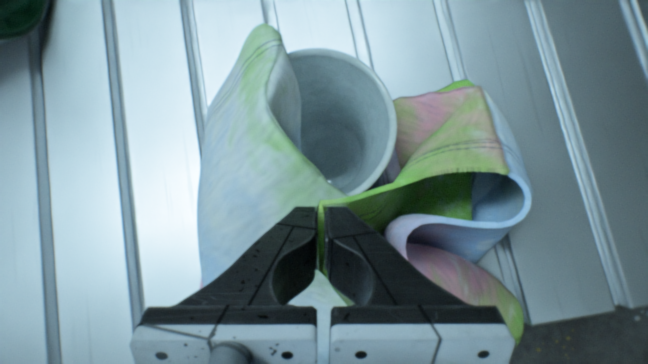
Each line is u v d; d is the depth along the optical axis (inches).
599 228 10.78
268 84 6.71
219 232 7.99
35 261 11.62
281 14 12.20
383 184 10.81
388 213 8.35
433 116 10.35
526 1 12.11
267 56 7.31
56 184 11.94
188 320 3.86
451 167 7.33
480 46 11.52
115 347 11.04
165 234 11.42
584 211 10.57
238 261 5.23
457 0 11.80
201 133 12.08
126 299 11.22
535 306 10.31
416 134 10.27
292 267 5.61
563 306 10.25
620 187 10.59
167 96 12.09
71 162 12.01
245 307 4.01
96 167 11.92
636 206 10.49
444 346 3.78
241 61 8.18
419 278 4.99
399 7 11.92
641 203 10.49
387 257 5.36
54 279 11.90
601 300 10.20
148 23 12.53
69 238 11.64
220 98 8.98
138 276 11.77
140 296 11.68
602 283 10.26
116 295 11.26
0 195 12.03
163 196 11.60
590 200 10.94
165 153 11.81
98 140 12.05
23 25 11.94
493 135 8.08
